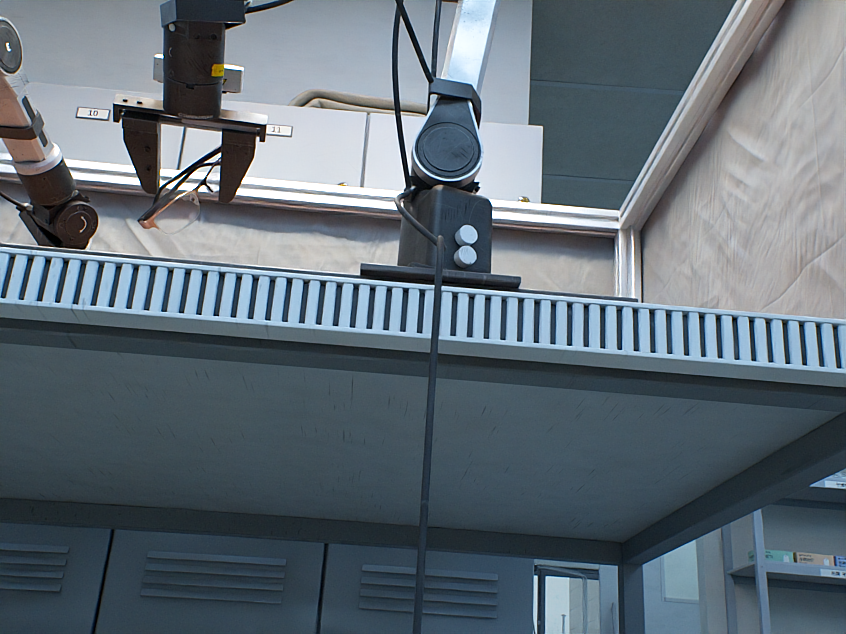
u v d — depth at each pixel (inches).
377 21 109.74
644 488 49.46
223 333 29.24
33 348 35.05
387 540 63.00
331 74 106.93
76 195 50.44
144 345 30.02
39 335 29.76
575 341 28.93
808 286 44.15
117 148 83.32
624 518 56.82
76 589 70.22
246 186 72.12
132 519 62.39
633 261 71.74
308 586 70.97
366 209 72.17
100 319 28.79
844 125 42.27
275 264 71.74
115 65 105.95
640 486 49.11
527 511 56.87
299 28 108.89
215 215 72.63
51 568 70.67
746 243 52.03
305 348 29.92
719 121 58.45
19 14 107.62
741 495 44.72
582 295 31.32
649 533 58.22
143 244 71.57
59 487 58.35
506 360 30.24
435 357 26.88
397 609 70.52
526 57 108.93
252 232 72.51
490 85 107.39
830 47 44.71
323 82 106.51
